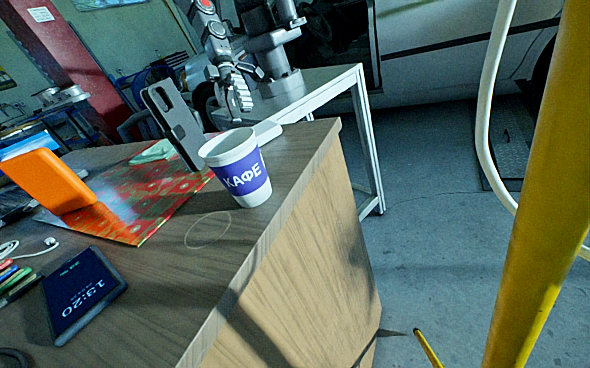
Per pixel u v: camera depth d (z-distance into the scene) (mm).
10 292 338
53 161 462
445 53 1495
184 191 438
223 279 254
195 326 220
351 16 2981
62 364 230
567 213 102
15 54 3909
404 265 1006
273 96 848
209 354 229
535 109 1584
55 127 4316
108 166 740
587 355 651
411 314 855
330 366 480
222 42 521
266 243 297
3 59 3802
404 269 992
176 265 293
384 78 1725
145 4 5619
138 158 671
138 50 5492
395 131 1897
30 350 256
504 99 1783
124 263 327
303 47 2295
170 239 339
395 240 1114
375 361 779
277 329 324
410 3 1437
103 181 625
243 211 340
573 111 83
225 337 246
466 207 1140
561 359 660
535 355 681
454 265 945
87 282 302
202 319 223
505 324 166
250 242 286
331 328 484
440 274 933
